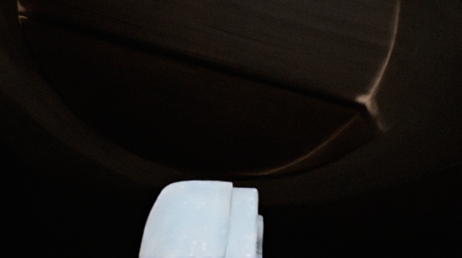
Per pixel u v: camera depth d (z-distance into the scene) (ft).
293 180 1.022
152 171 0.982
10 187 0.827
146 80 1.370
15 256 0.790
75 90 1.358
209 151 1.363
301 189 0.988
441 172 0.912
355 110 1.397
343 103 1.445
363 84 1.403
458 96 1.011
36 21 1.374
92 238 0.852
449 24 1.188
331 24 1.412
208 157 1.362
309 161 1.252
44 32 1.367
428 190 0.900
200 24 1.392
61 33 1.370
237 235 0.425
